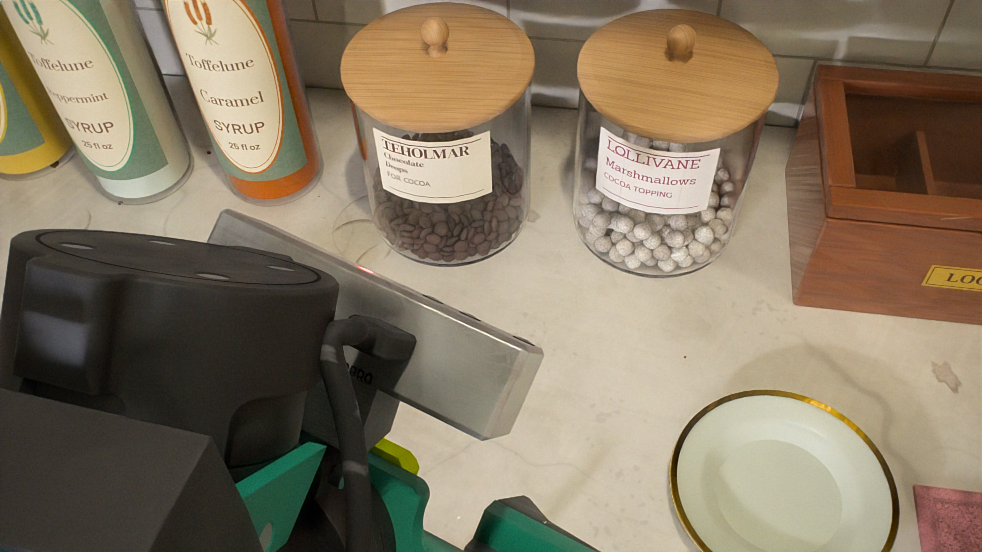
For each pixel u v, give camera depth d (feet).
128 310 0.493
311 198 2.209
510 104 1.744
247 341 0.522
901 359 1.871
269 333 0.531
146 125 2.055
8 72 2.071
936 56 2.096
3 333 0.533
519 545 0.918
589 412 1.814
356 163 2.281
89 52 1.862
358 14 2.265
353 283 0.736
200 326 0.506
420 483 0.849
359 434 0.598
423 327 0.717
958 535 1.621
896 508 1.610
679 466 1.680
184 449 0.417
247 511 0.471
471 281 2.033
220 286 0.509
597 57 1.796
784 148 2.270
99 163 2.098
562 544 0.917
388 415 0.800
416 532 0.845
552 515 1.680
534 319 1.962
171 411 0.507
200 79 1.905
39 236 0.562
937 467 1.718
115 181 2.155
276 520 0.531
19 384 0.515
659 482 1.715
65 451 0.417
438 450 1.771
